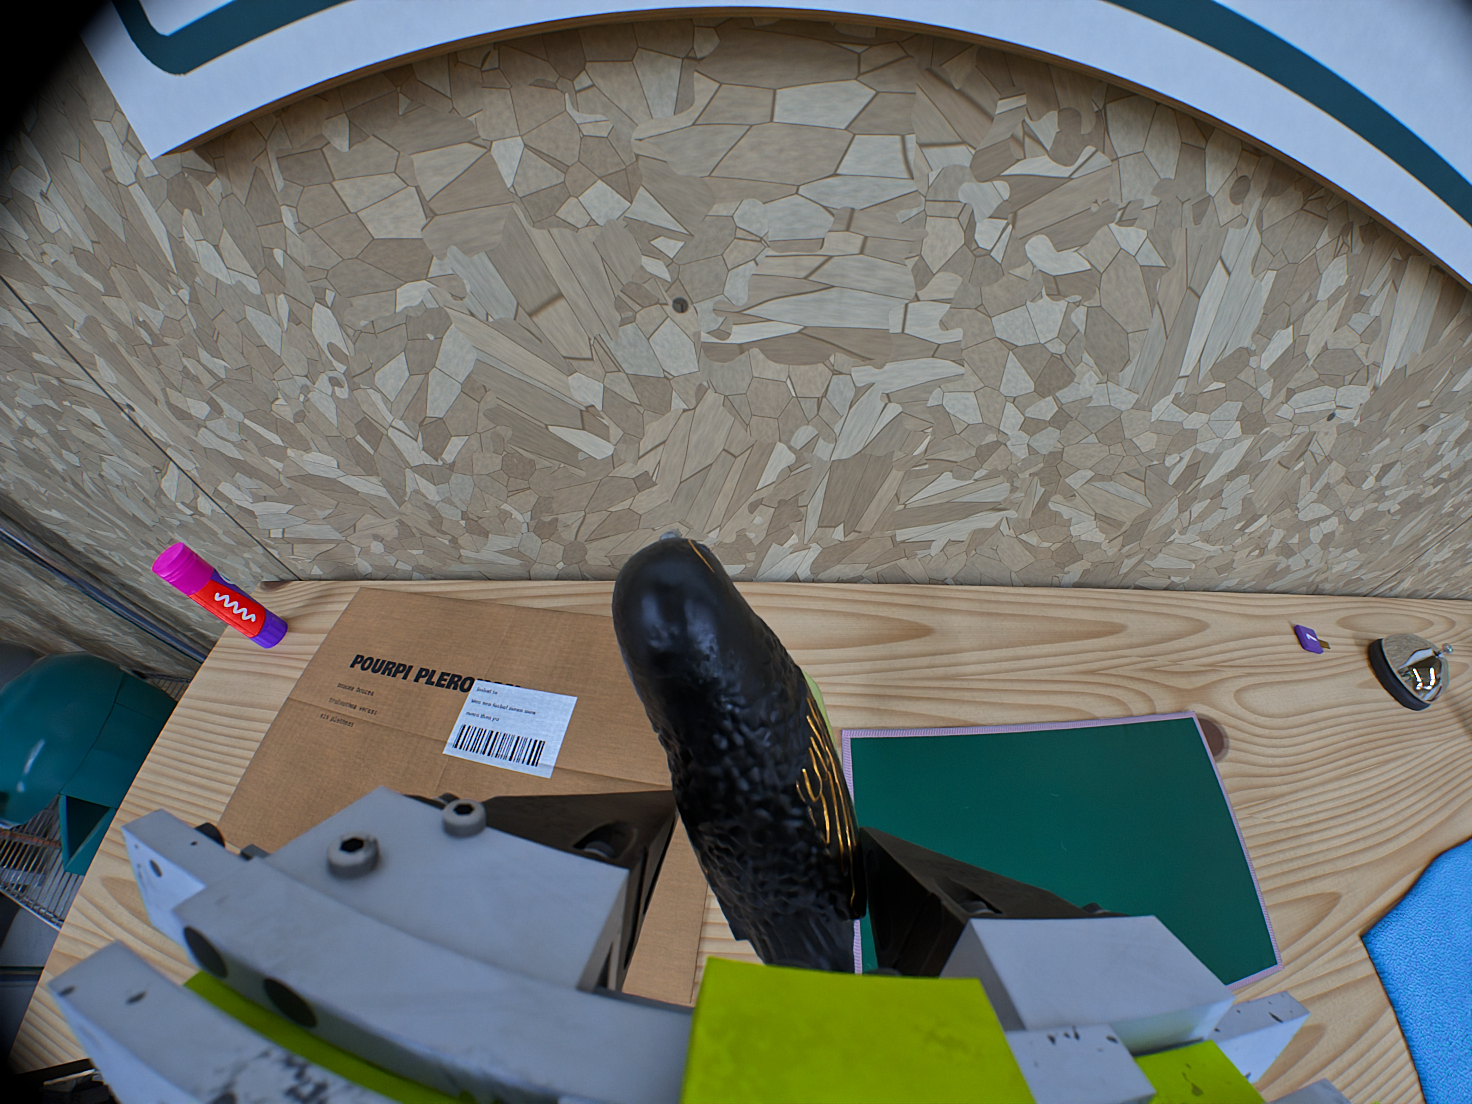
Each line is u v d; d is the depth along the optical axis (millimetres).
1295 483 232
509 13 67
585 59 88
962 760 231
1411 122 61
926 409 208
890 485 249
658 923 174
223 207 91
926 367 189
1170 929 171
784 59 94
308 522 243
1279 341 156
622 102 101
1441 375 146
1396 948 141
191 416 158
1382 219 93
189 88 51
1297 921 166
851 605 296
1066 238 137
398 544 270
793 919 88
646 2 71
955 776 225
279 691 221
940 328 173
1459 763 217
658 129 109
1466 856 165
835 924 90
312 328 141
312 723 208
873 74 98
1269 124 79
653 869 80
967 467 238
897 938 77
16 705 201
